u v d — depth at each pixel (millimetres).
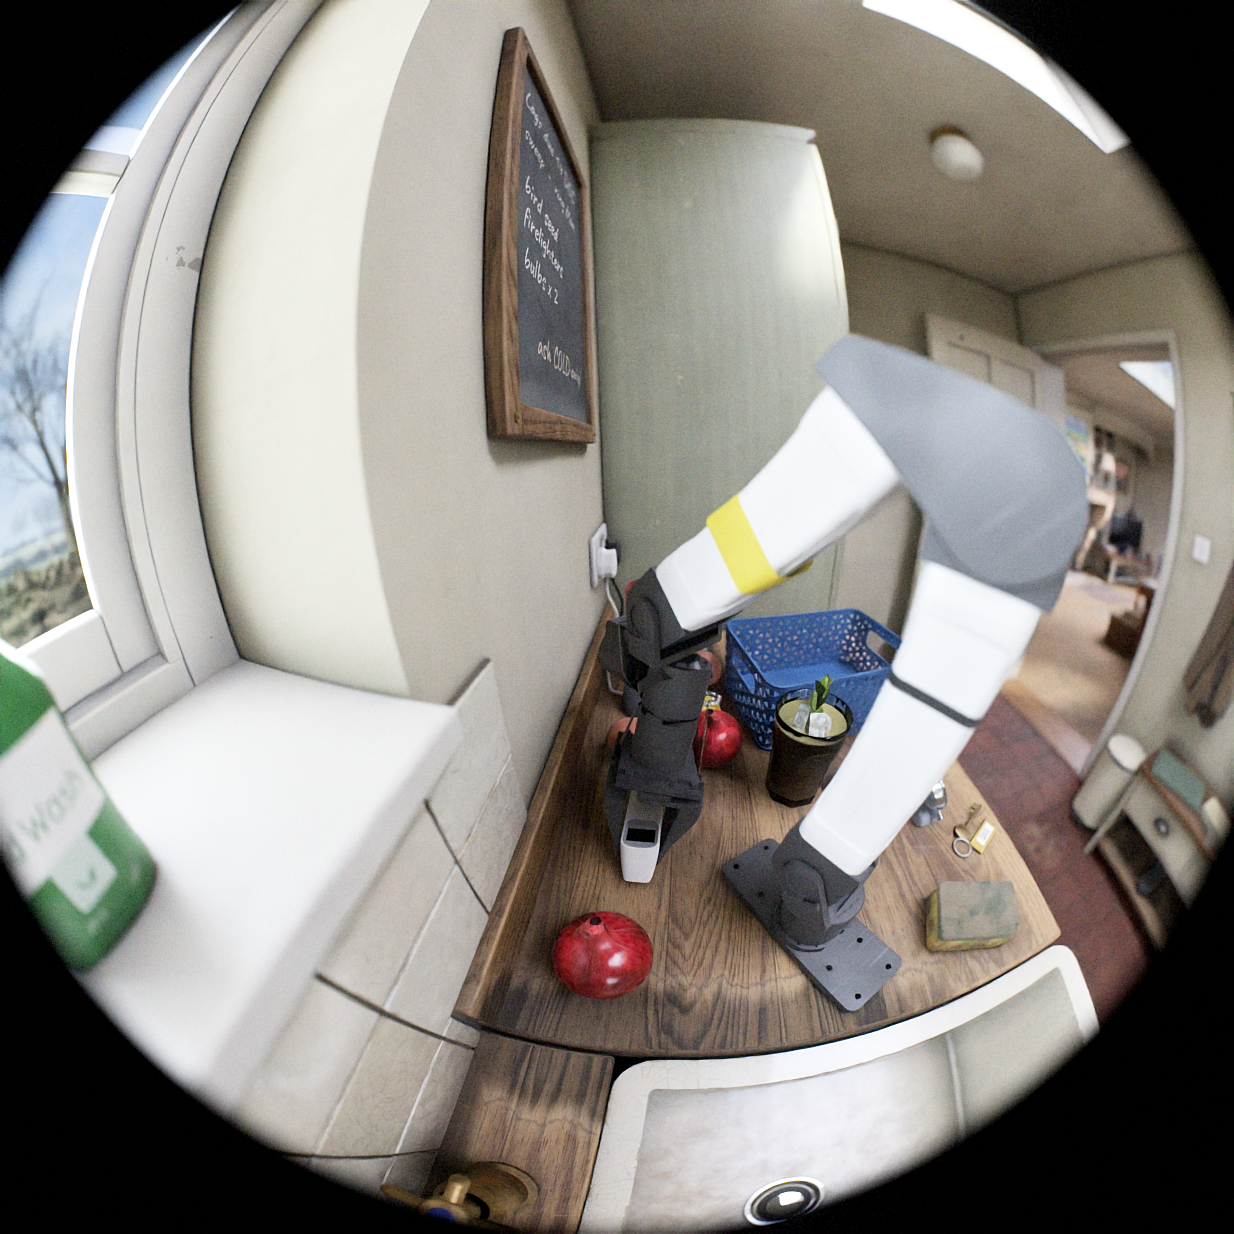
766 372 657
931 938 159
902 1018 106
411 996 105
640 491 765
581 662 586
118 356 80
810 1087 124
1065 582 2865
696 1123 111
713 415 699
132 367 91
